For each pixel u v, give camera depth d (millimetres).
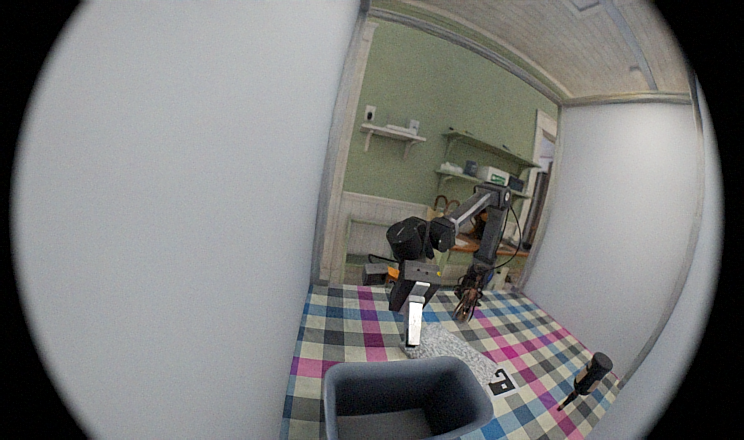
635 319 205
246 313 116
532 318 564
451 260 1290
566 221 592
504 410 239
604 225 412
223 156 73
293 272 300
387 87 1386
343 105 509
